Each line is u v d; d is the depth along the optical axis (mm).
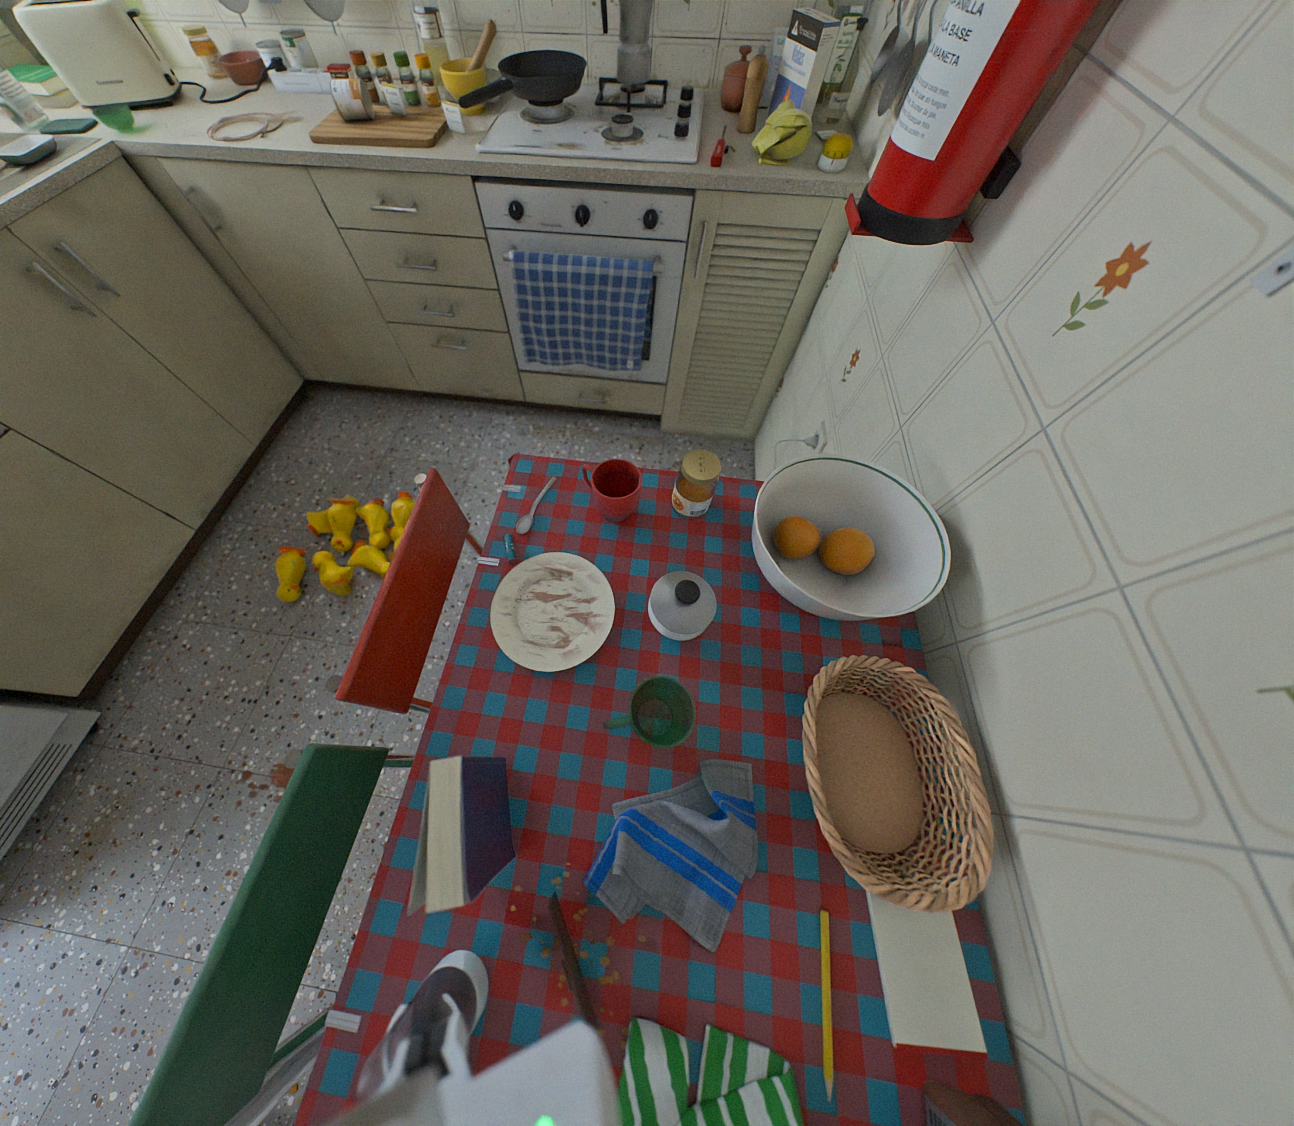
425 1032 238
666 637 606
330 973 984
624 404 1685
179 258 1305
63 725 1146
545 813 503
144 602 1327
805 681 575
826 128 1120
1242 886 281
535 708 561
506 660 592
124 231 1167
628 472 665
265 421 1662
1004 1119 361
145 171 1176
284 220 1240
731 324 1325
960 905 406
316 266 1354
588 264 1164
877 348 848
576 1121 173
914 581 563
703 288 1237
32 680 1096
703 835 487
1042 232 498
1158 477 355
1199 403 335
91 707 1273
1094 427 412
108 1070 911
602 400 1635
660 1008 422
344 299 1446
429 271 1313
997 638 490
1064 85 494
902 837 485
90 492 1164
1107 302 415
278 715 1258
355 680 534
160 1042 931
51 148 1078
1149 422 367
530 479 745
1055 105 502
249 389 1581
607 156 1028
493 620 601
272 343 1650
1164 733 331
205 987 392
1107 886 355
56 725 1085
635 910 452
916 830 489
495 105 1216
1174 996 307
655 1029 405
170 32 1334
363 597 1440
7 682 1052
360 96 1067
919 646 597
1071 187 468
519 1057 202
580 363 1470
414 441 1781
